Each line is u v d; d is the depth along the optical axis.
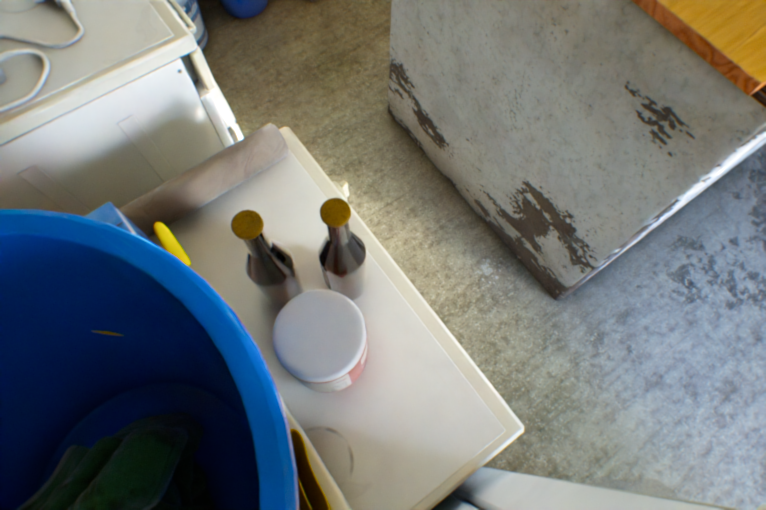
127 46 0.704
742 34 0.722
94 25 0.718
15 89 0.672
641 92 0.875
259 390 0.312
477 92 1.300
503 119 1.267
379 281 0.701
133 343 0.530
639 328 1.554
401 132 1.820
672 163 0.903
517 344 1.529
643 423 1.447
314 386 0.539
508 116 1.242
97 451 0.459
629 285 1.608
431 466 0.610
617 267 1.631
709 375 1.503
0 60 0.672
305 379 0.495
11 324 0.457
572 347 1.528
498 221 1.602
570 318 1.563
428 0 1.249
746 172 1.779
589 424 1.443
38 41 0.696
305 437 0.498
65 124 0.705
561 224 1.313
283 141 0.734
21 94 0.669
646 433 1.436
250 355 0.321
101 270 0.398
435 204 1.709
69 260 0.388
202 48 1.948
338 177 1.743
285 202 0.746
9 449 0.542
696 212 1.714
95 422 0.613
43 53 0.697
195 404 0.623
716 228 1.692
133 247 0.348
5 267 0.397
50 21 0.720
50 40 0.706
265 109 1.848
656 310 1.578
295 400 0.637
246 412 0.308
